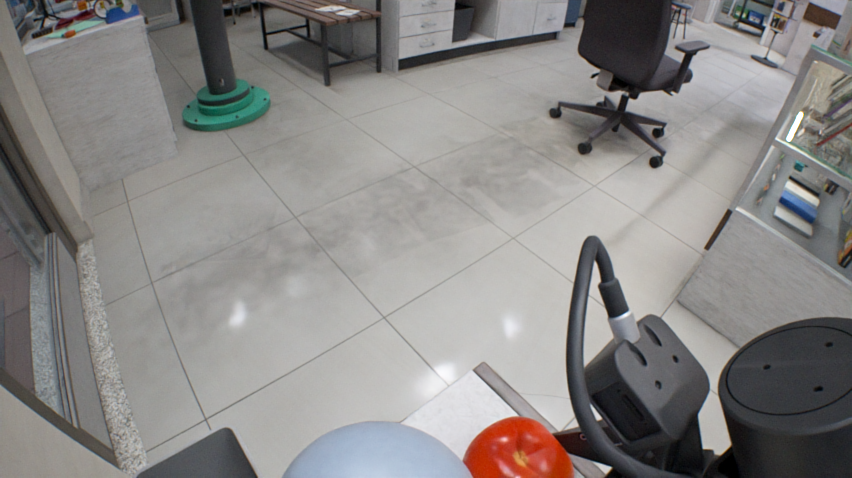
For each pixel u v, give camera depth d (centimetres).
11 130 102.0
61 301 100.1
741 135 248.0
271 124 217.0
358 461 14.2
